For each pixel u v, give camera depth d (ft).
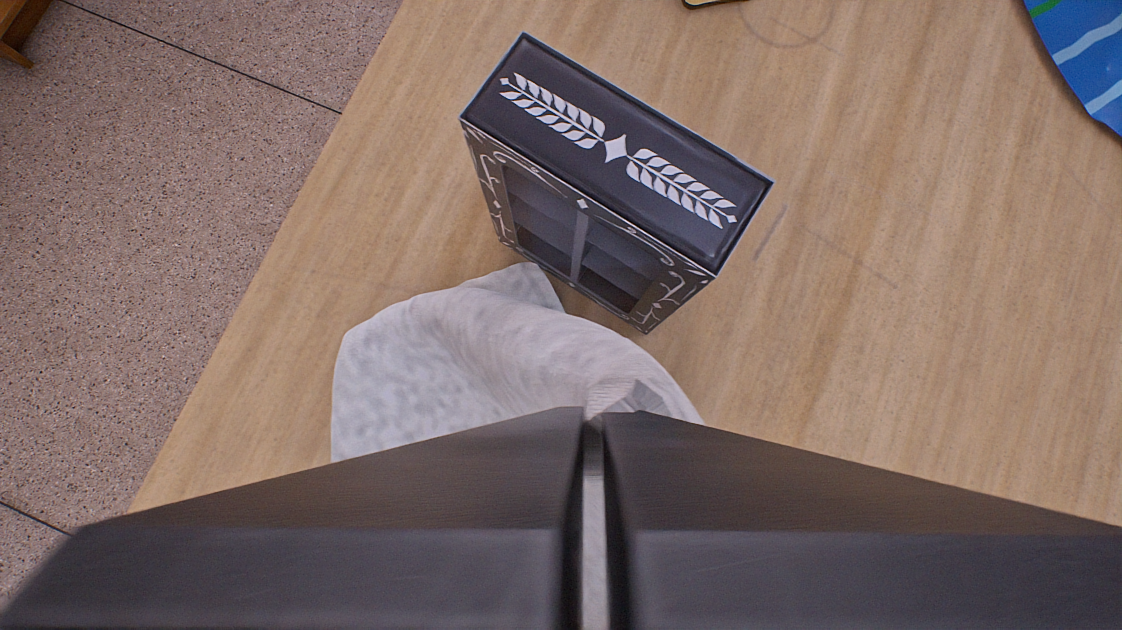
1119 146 1.097
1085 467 0.983
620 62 1.118
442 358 0.859
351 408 0.916
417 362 0.890
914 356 1.015
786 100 1.107
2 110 4.118
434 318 0.783
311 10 4.299
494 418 0.872
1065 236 1.061
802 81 1.115
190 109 4.136
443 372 0.882
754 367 1.009
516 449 0.181
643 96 1.105
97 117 4.116
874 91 1.113
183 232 3.962
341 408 0.918
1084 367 1.015
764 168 1.080
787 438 0.986
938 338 1.022
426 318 0.801
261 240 3.958
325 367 1.000
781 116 1.100
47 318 3.839
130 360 3.792
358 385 0.914
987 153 1.091
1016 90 1.116
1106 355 1.020
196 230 3.966
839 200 1.069
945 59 1.128
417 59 1.114
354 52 4.237
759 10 1.143
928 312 1.031
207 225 3.973
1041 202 1.073
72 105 4.132
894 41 1.134
